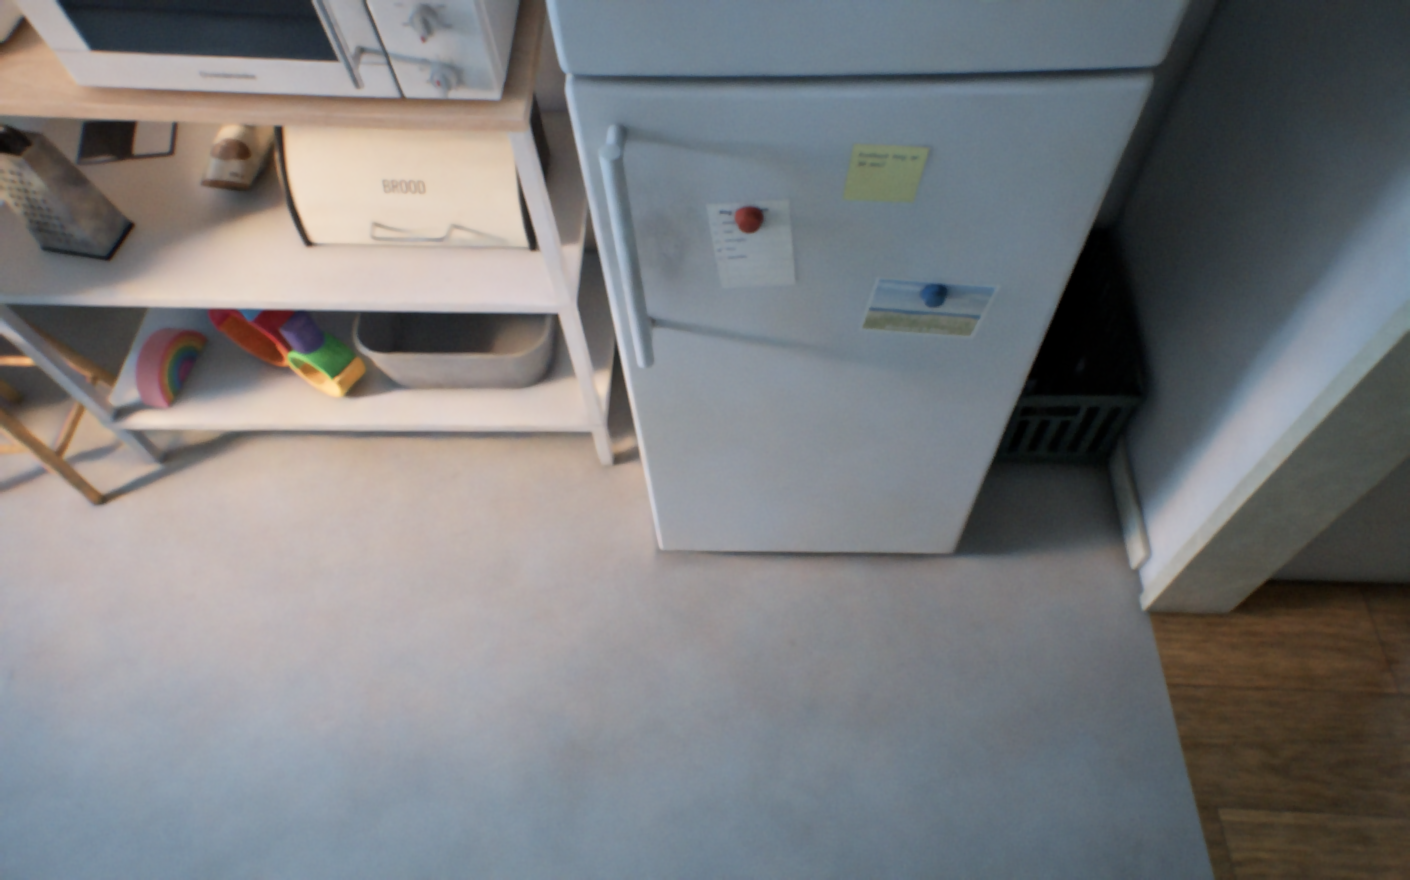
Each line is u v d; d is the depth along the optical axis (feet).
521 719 5.671
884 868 5.243
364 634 5.957
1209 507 5.175
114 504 6.448
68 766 5.619
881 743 5.566
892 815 5.374
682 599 6.027
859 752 5.543
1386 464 4.430
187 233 5.340
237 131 5.403
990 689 5.718
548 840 5.341
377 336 6.203
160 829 5.435
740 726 5.625
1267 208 4.660
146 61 3.970
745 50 2.973
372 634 5.955
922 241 3.653
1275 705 5.669
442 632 5.951
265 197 5.474
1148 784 5.451
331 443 6.657
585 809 5.415
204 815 5.463
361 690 5.783
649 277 3.847
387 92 4.037
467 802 5.450
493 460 6.567
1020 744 5.559
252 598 6.094
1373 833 5.335
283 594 6.102
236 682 5.829
